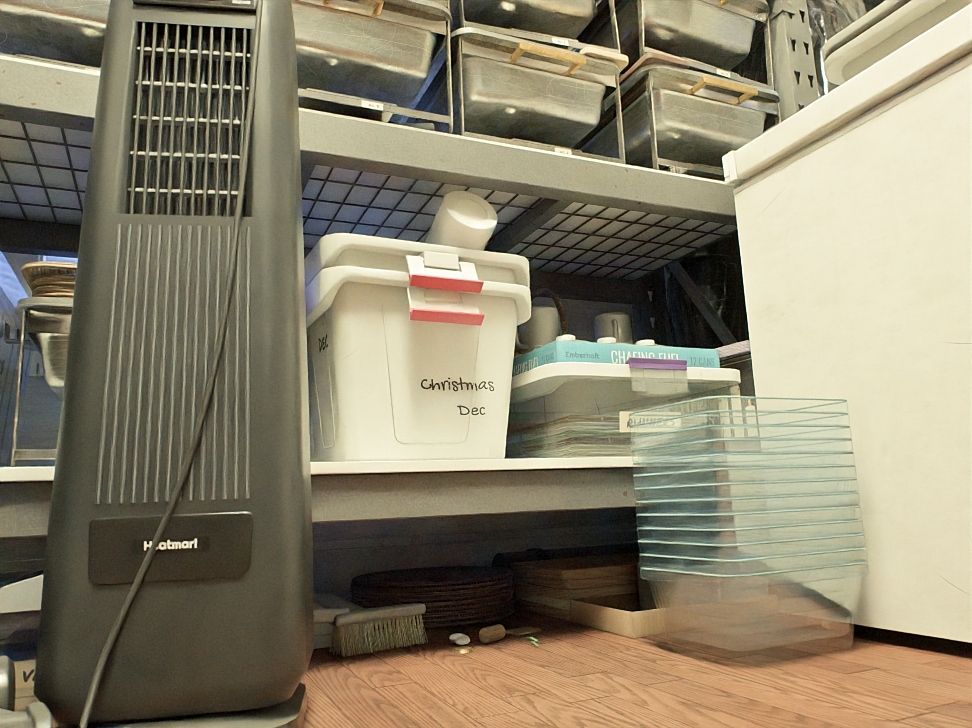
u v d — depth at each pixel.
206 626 0.693
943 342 0.976
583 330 2.101
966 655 0.954
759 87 1.508
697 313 2.015
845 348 1.116
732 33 1.548
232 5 0.834
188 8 0.829
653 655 1.031
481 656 1.073
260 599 0.706
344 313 1.120
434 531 1.816
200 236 0.768
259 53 0.831
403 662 1.054
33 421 1.514
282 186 0.808
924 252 1.005
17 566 1.451
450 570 1.566
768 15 1.606
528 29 1.472
